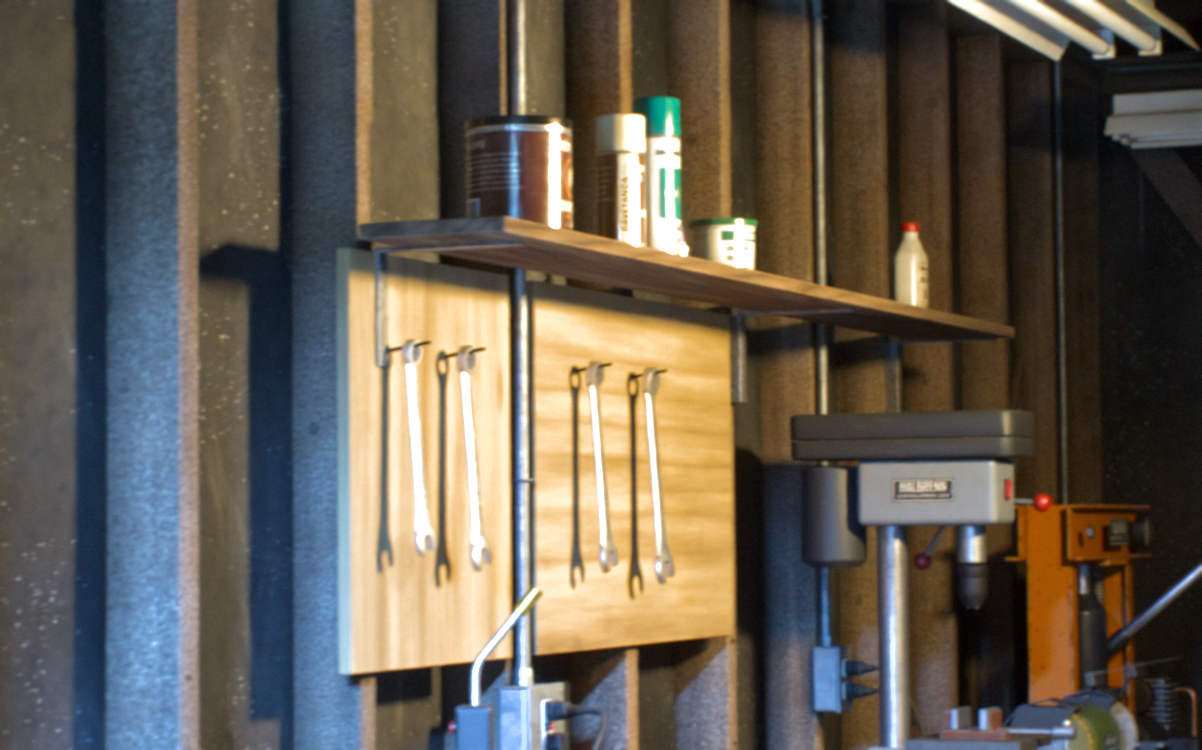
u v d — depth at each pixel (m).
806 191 5.008
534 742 3.805
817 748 4.960
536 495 3.909
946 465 4.591
